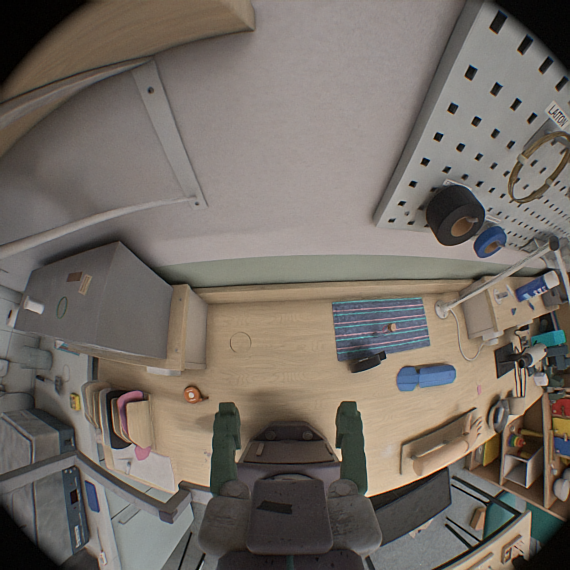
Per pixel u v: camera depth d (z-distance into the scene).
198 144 0.156
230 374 0.516
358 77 0.093
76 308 0.193
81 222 0.062
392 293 0.581
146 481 0.347
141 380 0.489
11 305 0.297
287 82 0.103
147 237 0.288
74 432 0.346
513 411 0.367
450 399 0.471
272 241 0.347
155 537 0.365
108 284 0.215
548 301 0.400
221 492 0.070
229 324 0.567
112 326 0.220
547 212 0.148
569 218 0.134
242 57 0.076
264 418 0.474
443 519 0.685
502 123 0.073
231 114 0.130
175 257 0.363
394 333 0.557
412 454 0.401
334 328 0.567
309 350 0.544
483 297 0.475
